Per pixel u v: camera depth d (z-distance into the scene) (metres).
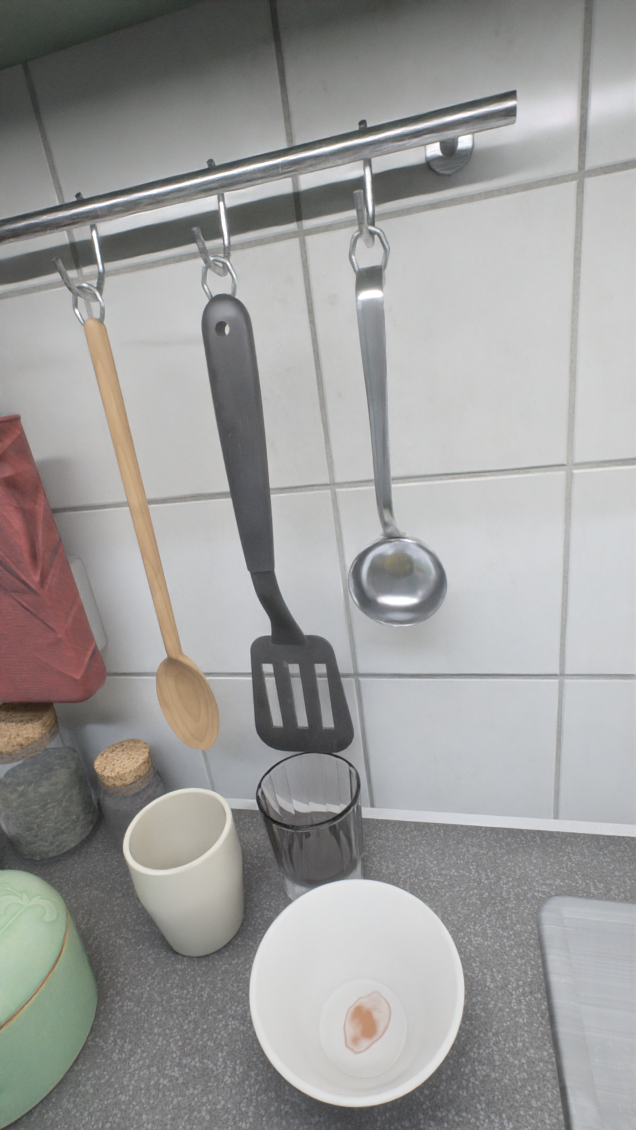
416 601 0.364
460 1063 0.320
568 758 0.431
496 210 0.302
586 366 0.322
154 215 0.341
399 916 0.354
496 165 0.294
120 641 0.483
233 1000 0.368
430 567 0.355
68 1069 0.345
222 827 0.426
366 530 0.393
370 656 0.433
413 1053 0.306
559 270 0.306
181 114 0.316
